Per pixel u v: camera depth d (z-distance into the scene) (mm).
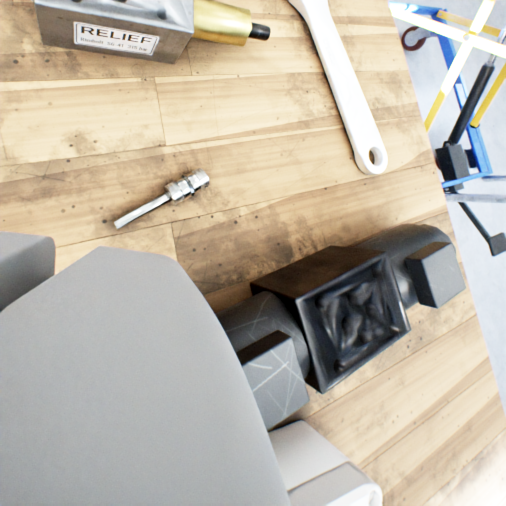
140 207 174
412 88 299
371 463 206
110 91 188
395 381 226
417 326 244
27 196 161
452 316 261
